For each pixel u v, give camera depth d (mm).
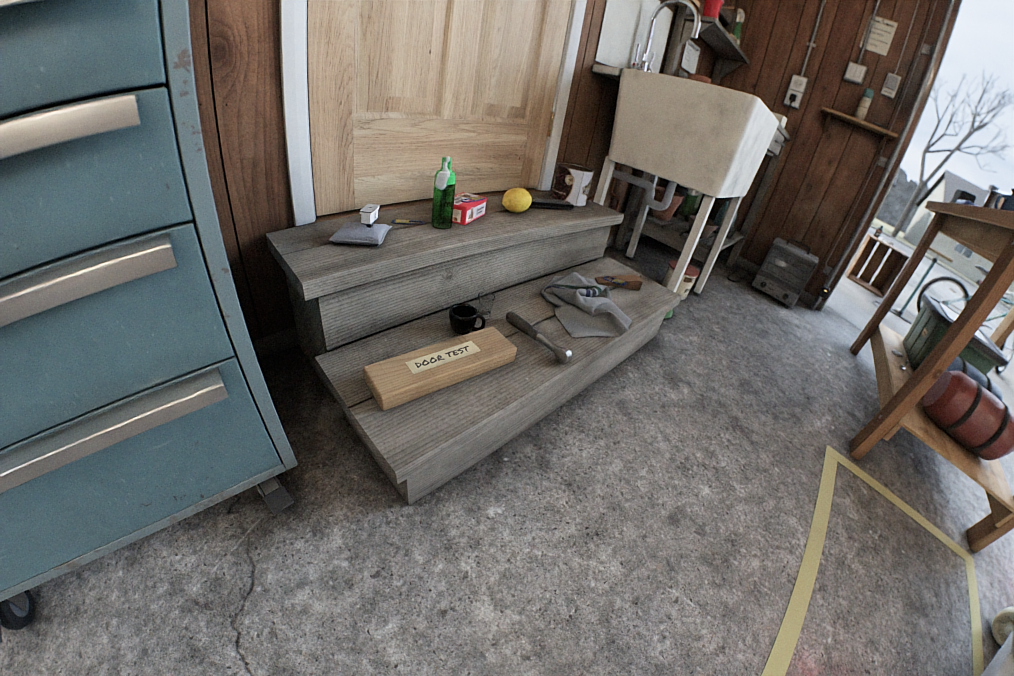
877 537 633
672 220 1813
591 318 925
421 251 735
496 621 515
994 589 442
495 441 768
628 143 1150
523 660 467
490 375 730
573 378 880
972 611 417
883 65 1047
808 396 1090
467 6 731
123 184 227
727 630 500
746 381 1115
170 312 315
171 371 344
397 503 669
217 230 310
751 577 582
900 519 671
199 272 318
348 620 485
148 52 186
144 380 324
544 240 1020
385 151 850
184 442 396
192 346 350
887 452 885
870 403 1102
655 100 1006
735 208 1324
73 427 275
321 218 842
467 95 898
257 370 427
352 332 746
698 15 944
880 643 427
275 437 504
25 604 307
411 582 552
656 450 844
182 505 436
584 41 1018
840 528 663
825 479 789
